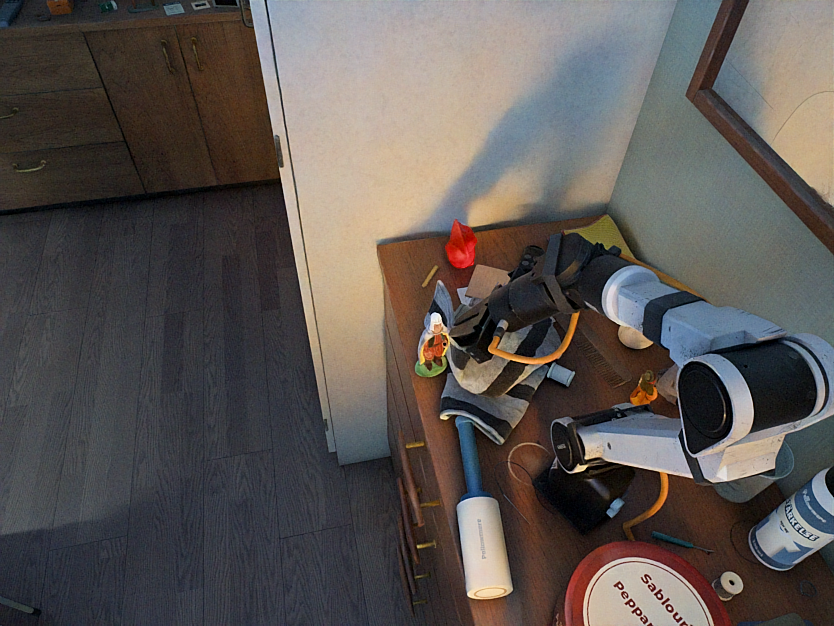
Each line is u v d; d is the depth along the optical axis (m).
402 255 1.075
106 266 2.233
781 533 0.697
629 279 0.568
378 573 1.556
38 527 1.616
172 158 2.298
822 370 0.421
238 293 2.159
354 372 1.414
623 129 1.042
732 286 0.862
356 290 1.205
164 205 2.455
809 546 0.679
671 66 0.922
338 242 1.099
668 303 0.508
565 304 0.671
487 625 0.694
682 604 0.644
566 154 1.057
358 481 1.715
